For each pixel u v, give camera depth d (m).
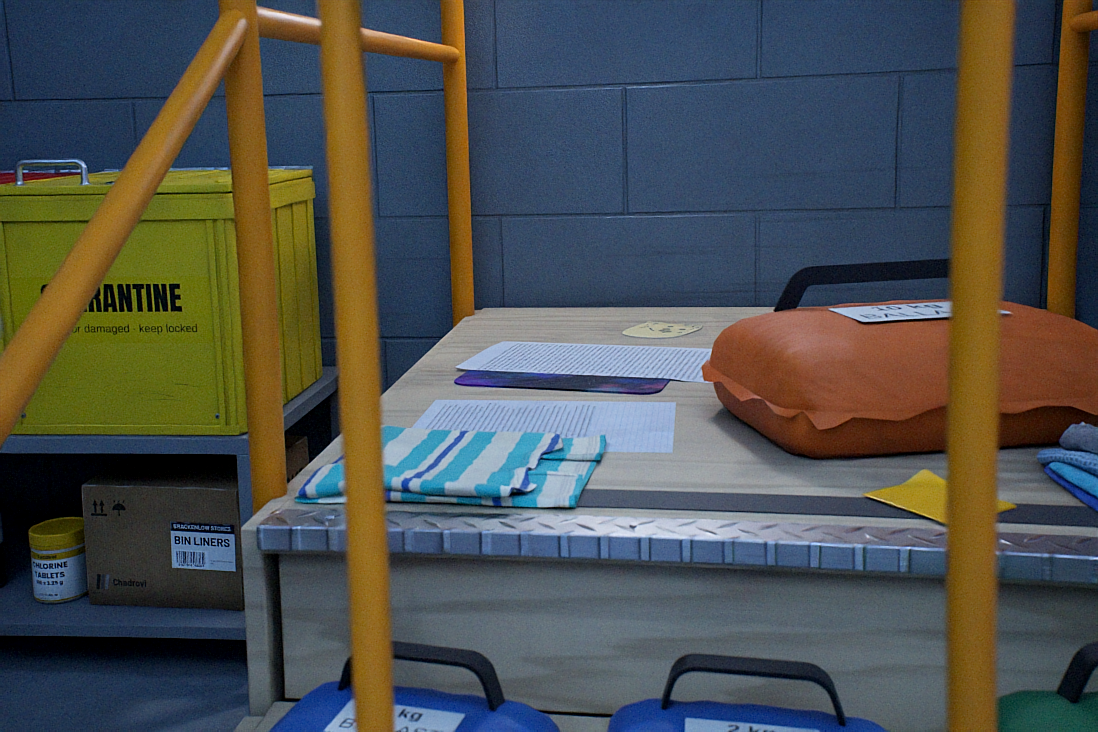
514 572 1.058
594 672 1.060
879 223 2.046
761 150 2.057
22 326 0.765
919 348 1.217
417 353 2.214
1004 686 1.004
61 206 1.762
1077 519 1.037
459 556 1.043
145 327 1.776
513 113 2.115
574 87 2.091
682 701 0.949
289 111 2.180
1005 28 0.397
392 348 2.220
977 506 0.422
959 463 0.422
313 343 2.089
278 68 2.171
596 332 1.906
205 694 1.846
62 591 1.952
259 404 1.140
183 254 1.749
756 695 1.039
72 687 1.892
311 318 2.078
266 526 1.065
